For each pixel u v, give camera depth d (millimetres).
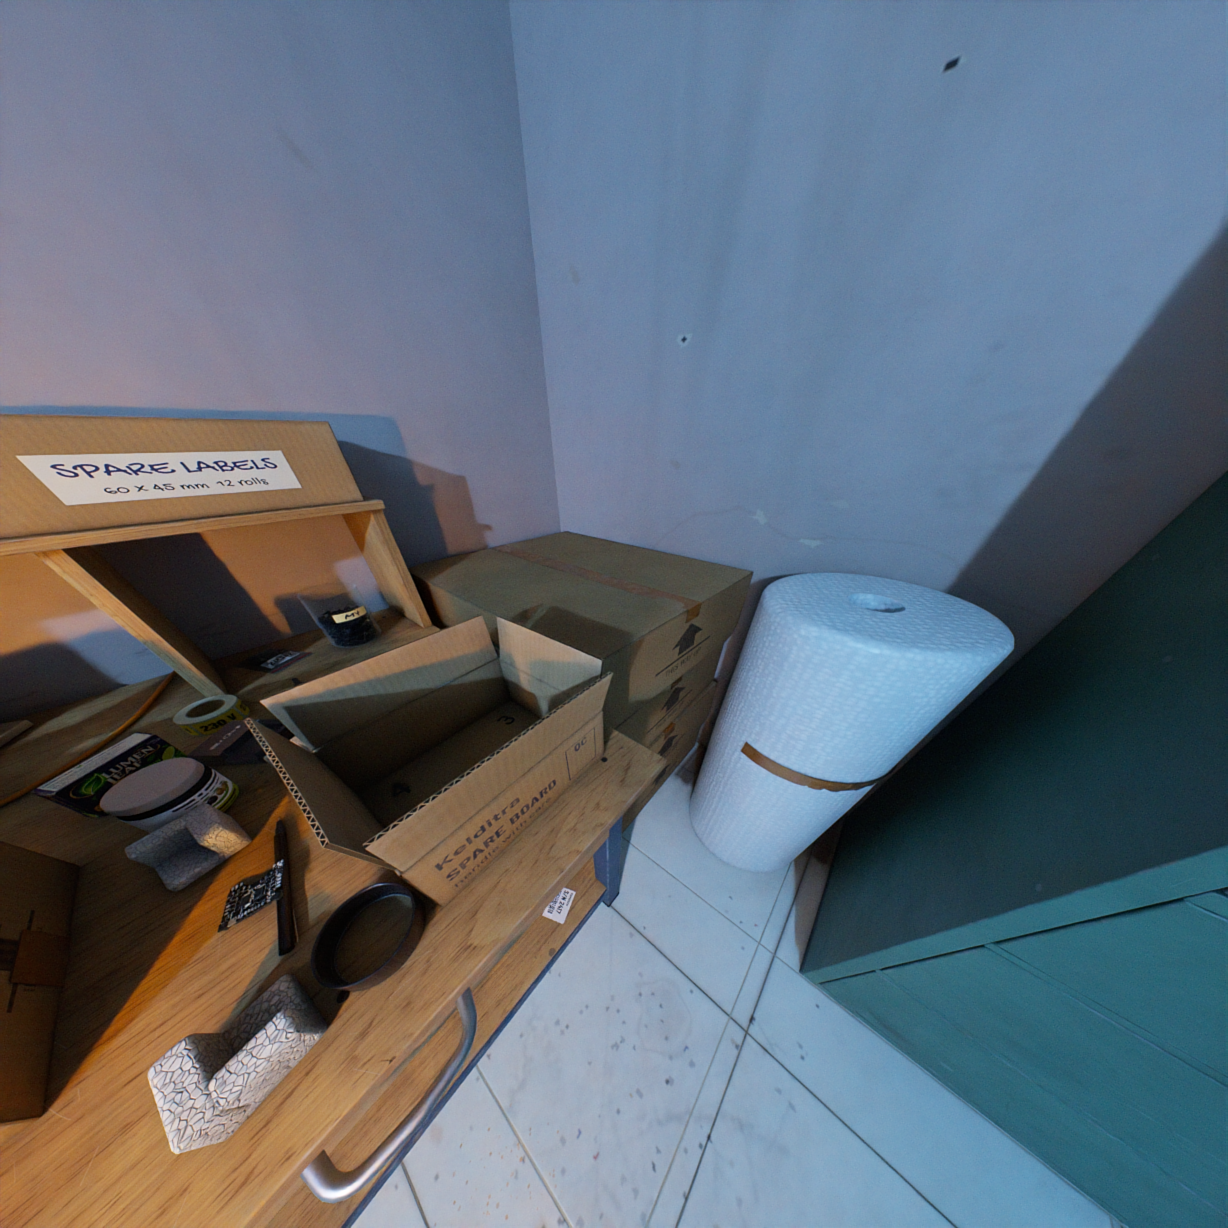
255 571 666
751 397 667
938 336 493
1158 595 401
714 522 845
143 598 553
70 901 314
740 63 477
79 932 299
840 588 585
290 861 348
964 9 371
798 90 460
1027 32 358
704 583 744
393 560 665
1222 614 319
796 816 697
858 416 588
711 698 1099
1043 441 485
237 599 664
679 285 646
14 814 393
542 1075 651
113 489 402
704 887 922
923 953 469
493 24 587
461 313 729
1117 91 347
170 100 422
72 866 337
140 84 406
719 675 1101
